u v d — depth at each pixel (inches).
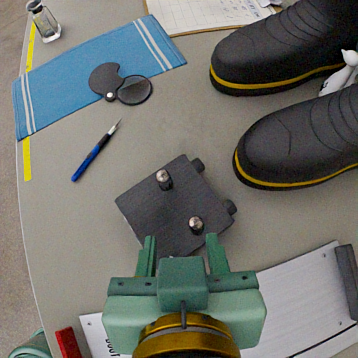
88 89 19.34
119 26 21.26
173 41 20.19
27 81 20.49
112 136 17.99
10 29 77.70
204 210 14.38
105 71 19.10
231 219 14.15
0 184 57.56
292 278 13.94
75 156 17.82
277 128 13.13
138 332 6.34
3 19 81.62
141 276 8.47
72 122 18.69
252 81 16.32
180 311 6.48
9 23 79.44
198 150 17.13
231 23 20.19
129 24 21.21
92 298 14.89
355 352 11.93
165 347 5.01
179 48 19.89
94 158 17.63
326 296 13.31
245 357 12.75
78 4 23.55
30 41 22.52
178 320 5.84
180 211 14.48
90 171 17.38
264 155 13.19
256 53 14.77
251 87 16.88
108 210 16.48
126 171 17.14
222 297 6.86
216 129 17.46
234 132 17.29
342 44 14.53
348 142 11.68
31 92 20.04
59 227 16.42
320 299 13.31
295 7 13.97
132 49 20.19
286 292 13.73
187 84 18.72
